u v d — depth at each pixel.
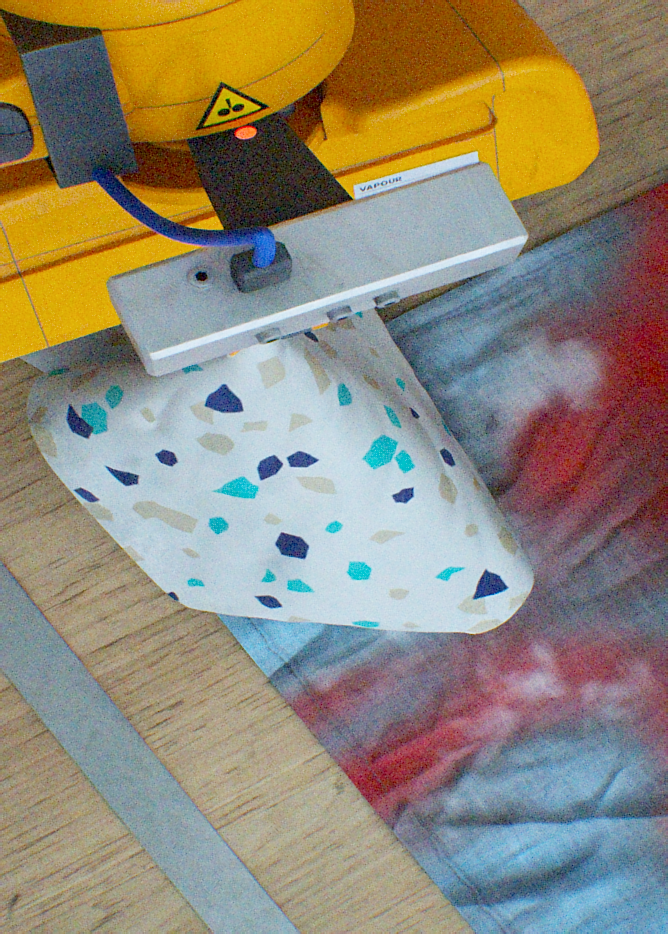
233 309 0.505
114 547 0.787
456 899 0.762
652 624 0.782
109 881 0.764
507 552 0.765
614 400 0.798
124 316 0.505
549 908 0.762
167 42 0.504
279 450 0.707
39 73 0.501
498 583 0.764
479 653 0.779
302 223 0.509
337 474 0.719
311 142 0.580
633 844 0.767
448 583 0.756
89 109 0.515
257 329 0.509
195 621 0.782
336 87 0.579
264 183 0.523
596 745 0.773
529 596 0.783
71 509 0.789
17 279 0.597
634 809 0.769
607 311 0.804
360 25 0.593
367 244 0.509
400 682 0.777
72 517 0.789
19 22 0.502
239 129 0.537
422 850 0.766
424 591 0.756
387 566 0.749
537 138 0.617
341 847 0.767
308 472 0.716
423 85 0.576
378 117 0.573
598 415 0.797
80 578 0.785
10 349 0.621
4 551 0.786
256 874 0.765
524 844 0.766
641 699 0.777
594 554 0.787
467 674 0.778
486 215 0.511
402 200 0.511
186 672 0.779
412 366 0.799
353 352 0.733
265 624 0.781
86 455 0.738
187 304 0.505
